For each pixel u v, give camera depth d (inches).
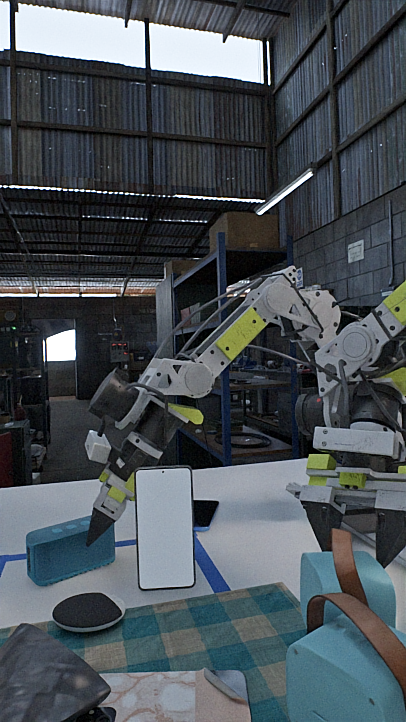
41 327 497.13
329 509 21.14
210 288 148.26
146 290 465.87
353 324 22.65
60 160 239.10
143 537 22.83
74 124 240.57
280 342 304.34
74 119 240.54
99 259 360.86
